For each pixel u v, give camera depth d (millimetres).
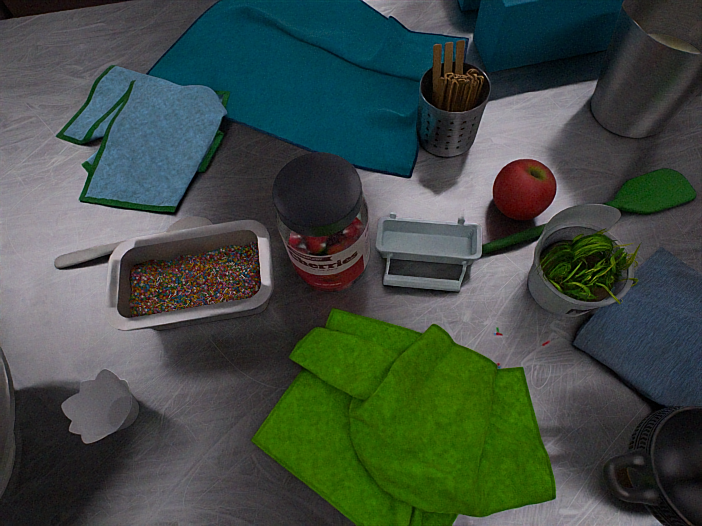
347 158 621
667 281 517
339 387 469
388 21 702
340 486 443
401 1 755
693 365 449
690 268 522
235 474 459
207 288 521
